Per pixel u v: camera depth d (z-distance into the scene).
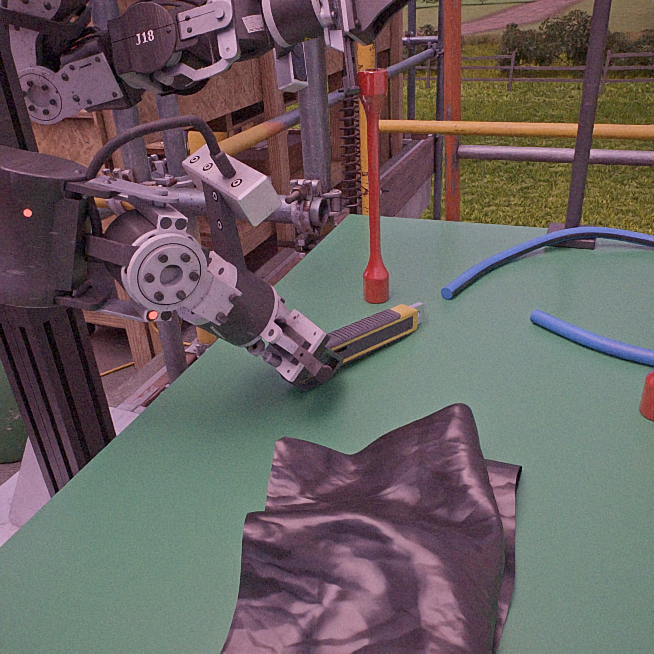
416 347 0.615
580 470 0.453
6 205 0.387
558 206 10.680
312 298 0.723
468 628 0.314
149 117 1.730
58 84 0.646
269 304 0.477
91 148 1.620
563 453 0.470
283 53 0.673
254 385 0.572
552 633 0.343
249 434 0.510
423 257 0.810
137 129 0.393
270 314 0.478
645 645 0.334
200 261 0.415
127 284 0.400
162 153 3.937
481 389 0.547
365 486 0.445
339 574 0.354
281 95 2.319
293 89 0.697
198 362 0.613
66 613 0.371
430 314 0.673
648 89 19.763
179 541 0.415
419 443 0.437
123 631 0.359
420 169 3.627
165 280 0.413
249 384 0.574
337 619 0.337
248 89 2.190
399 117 3.715
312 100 1.002
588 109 0.747
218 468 0.476
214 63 0.675
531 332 0.628
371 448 0.463
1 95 0.516
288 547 0.357
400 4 0.568
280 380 0.577
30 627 0.364
